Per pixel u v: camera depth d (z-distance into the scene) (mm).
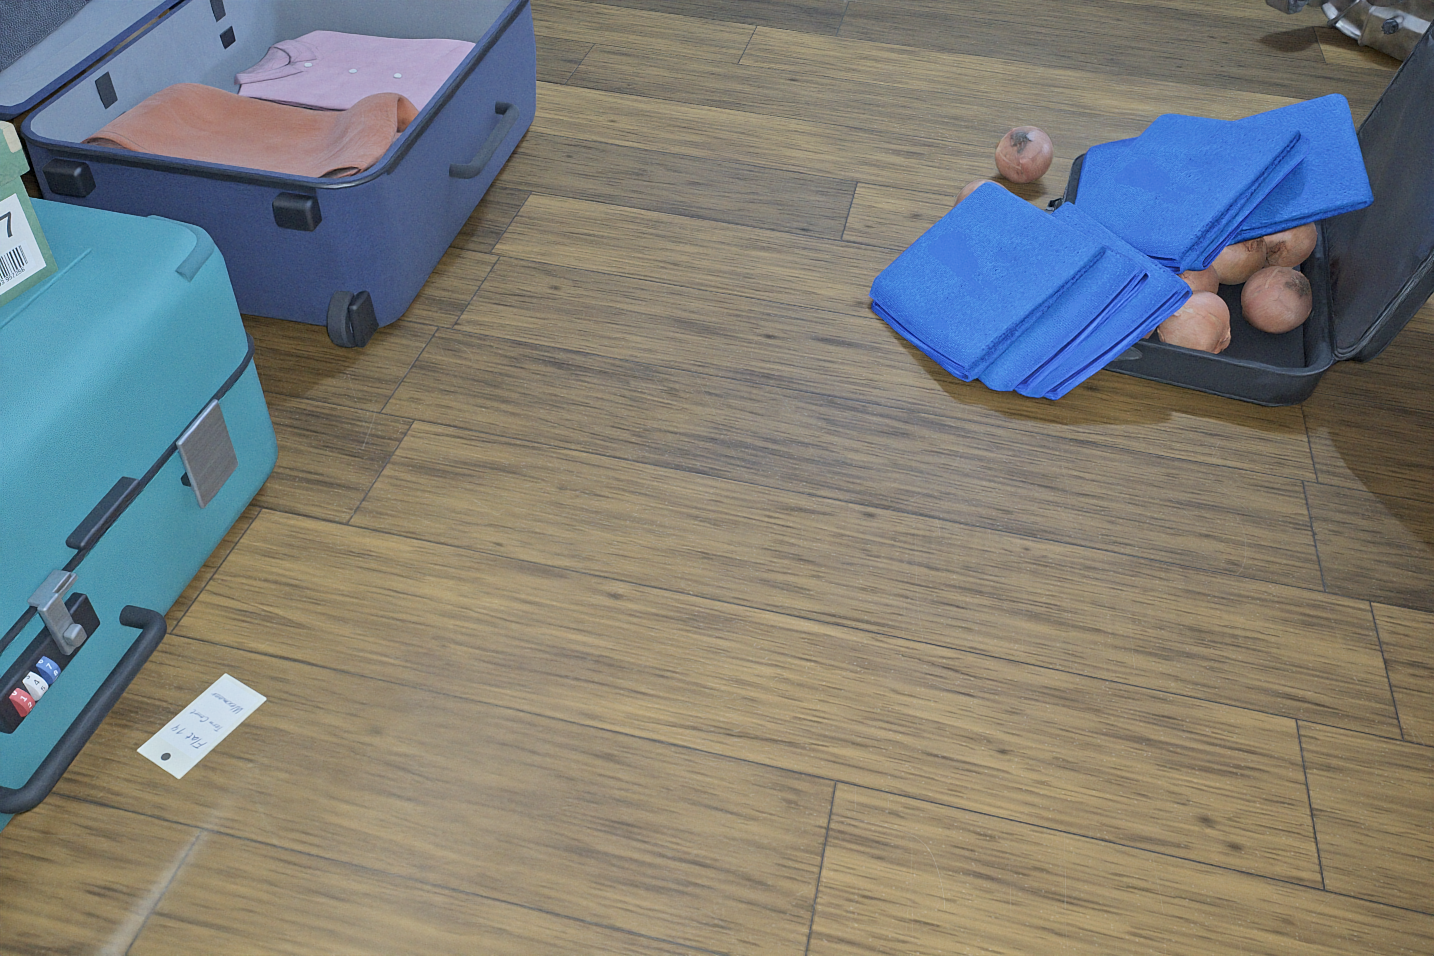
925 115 1705
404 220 1220
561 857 835
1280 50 1930
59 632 795
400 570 1024
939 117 1703
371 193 1155
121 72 1312
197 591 997
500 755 893
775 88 1747
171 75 1395
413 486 1101
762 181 1545
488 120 1418
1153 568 1067
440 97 1270
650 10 1937
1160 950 806
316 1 1592
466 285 1342
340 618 983
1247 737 937
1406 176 1226
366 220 1165
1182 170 1305
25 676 782
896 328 1306
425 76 1482
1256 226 1254
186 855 824
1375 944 816
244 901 801
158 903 798
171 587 948
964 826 867
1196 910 828
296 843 834
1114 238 1259
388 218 1187
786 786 885
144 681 928
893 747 915
